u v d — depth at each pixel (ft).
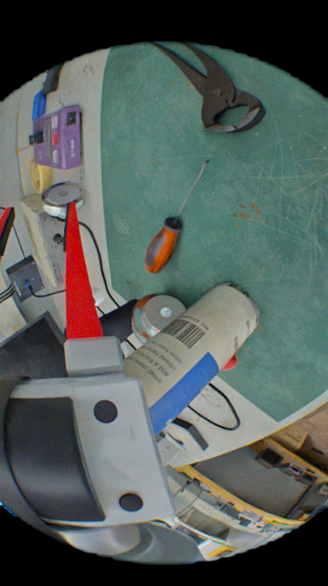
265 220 0.492
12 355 1.672
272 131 0.339
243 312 0.606
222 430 1.323
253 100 0.286
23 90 0.610
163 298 0.843
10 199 1.413
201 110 0.385
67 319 0.244
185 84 0.375
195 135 0.478
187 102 0.419
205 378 0.511
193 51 0.227
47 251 1.336
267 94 0.271
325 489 3.338
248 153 0.418
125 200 0.832
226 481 4.677
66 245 0.328
